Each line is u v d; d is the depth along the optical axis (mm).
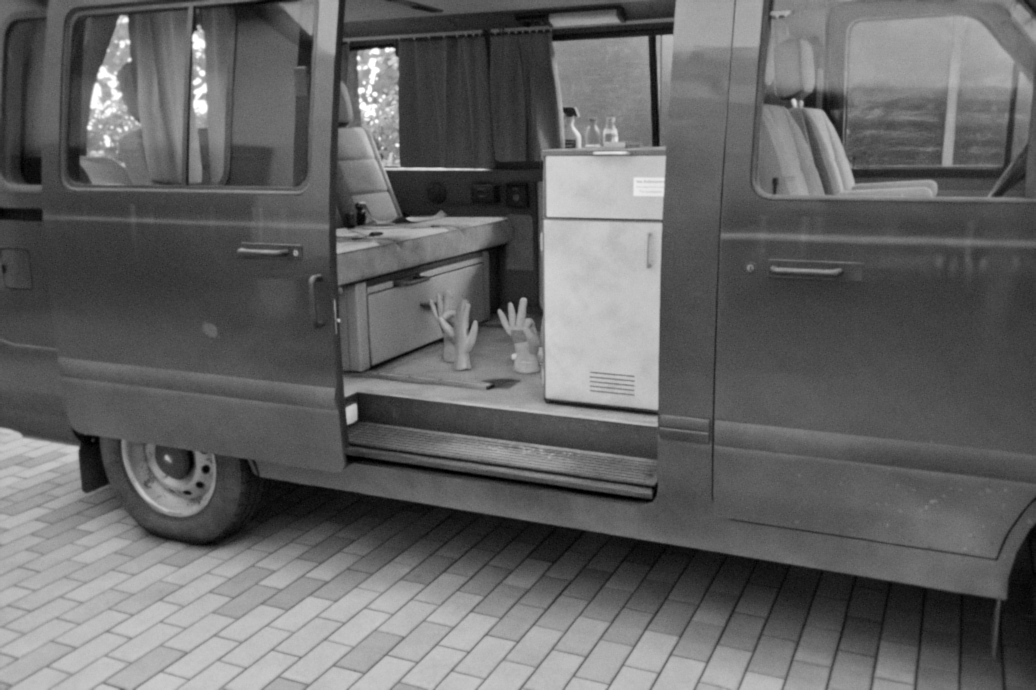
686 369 2394
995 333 2089
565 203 2804
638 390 2823
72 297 3092
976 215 2071
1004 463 2128
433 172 4485
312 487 3848
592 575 3053
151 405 3053
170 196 2861
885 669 2504
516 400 3012
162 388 3011
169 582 3053
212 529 3245
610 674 2497
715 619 2770
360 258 3227
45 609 2890
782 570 3068
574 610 2833
